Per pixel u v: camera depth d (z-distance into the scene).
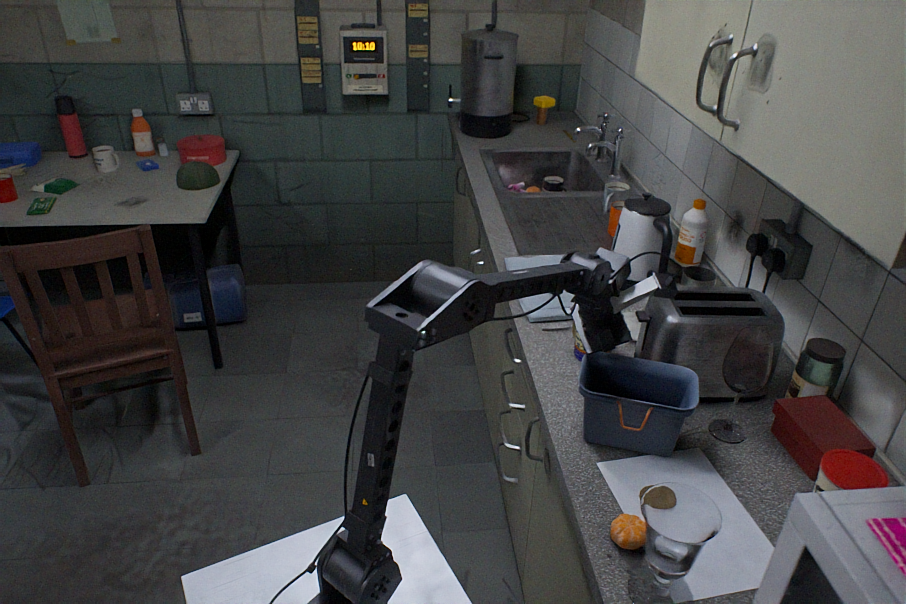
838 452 1.170
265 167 3.276
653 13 1.572
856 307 1.351
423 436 2.633
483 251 2.462
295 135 3.210
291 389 2.858
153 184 2.810
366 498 0.864
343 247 3.533
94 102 3.045
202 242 3.442
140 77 3.011
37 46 2.906
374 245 3.546
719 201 1.892
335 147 3.258
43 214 2.536
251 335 3.191
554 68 3.167
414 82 3.109
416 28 2.989
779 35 1.078
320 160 3.285
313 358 3.048
